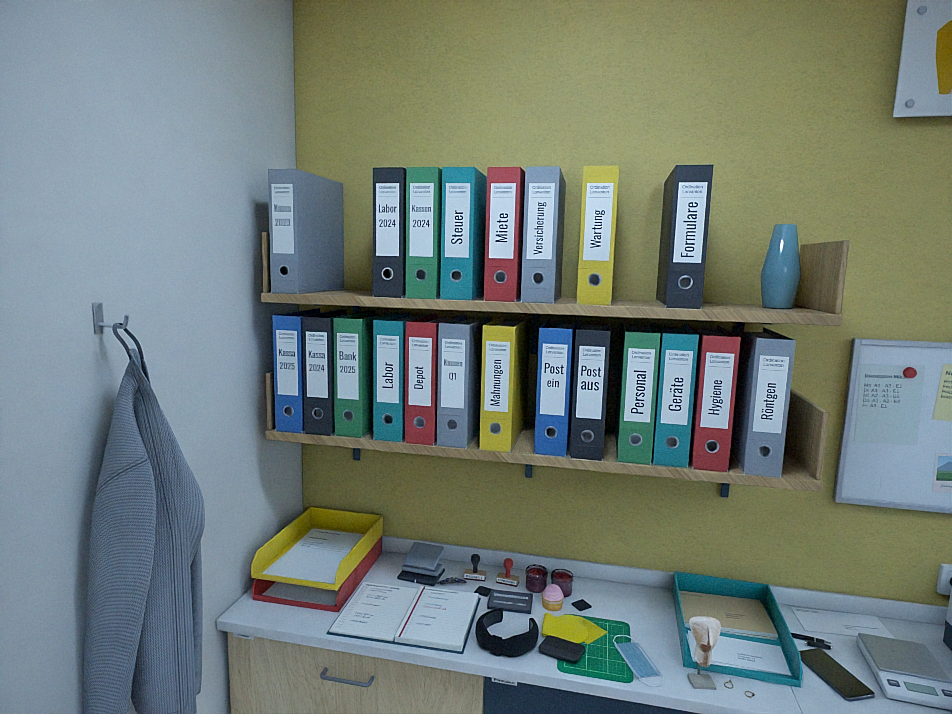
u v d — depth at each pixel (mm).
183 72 1336
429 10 1683
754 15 1512
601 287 1404
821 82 1502
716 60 1545
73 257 1085
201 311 1442
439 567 1795
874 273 1537
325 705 1549
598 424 1444
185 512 1216
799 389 1616
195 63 1372
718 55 1543
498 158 1701
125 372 1126
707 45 1545
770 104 1533
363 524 1930
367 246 1824
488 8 1648
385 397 1557
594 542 1803
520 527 1848
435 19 1683
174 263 1342
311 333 1575
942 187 1478
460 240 1454
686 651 1413
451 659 1426
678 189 1335
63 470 1090
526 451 1515
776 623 1563
